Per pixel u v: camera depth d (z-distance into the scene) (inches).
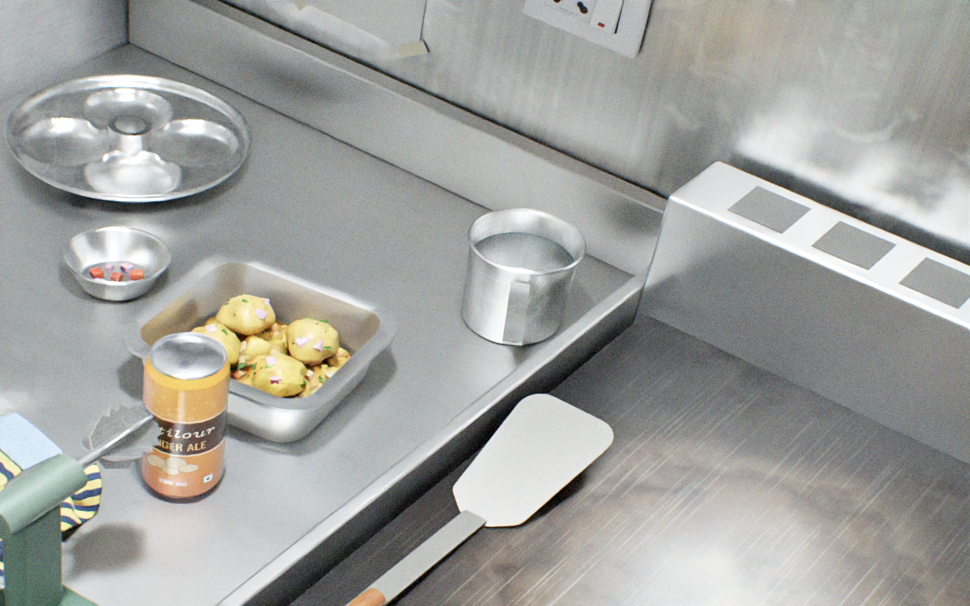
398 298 64.06
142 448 49.44
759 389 60.99
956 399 58.13
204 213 66.64
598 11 61.52
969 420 58.30
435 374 61.07
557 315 62.43
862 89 58.25
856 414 60.56
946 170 58.18
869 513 56.88
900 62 56.99
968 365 57.15
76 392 58.34
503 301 61.13
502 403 57.74
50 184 65.50
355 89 69.37
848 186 60.53
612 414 59.10
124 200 65.13
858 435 59.73
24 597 49.43
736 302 60.94
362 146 70.85
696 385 60.76
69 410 57.66
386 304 63.72
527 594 52.50
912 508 57.30
